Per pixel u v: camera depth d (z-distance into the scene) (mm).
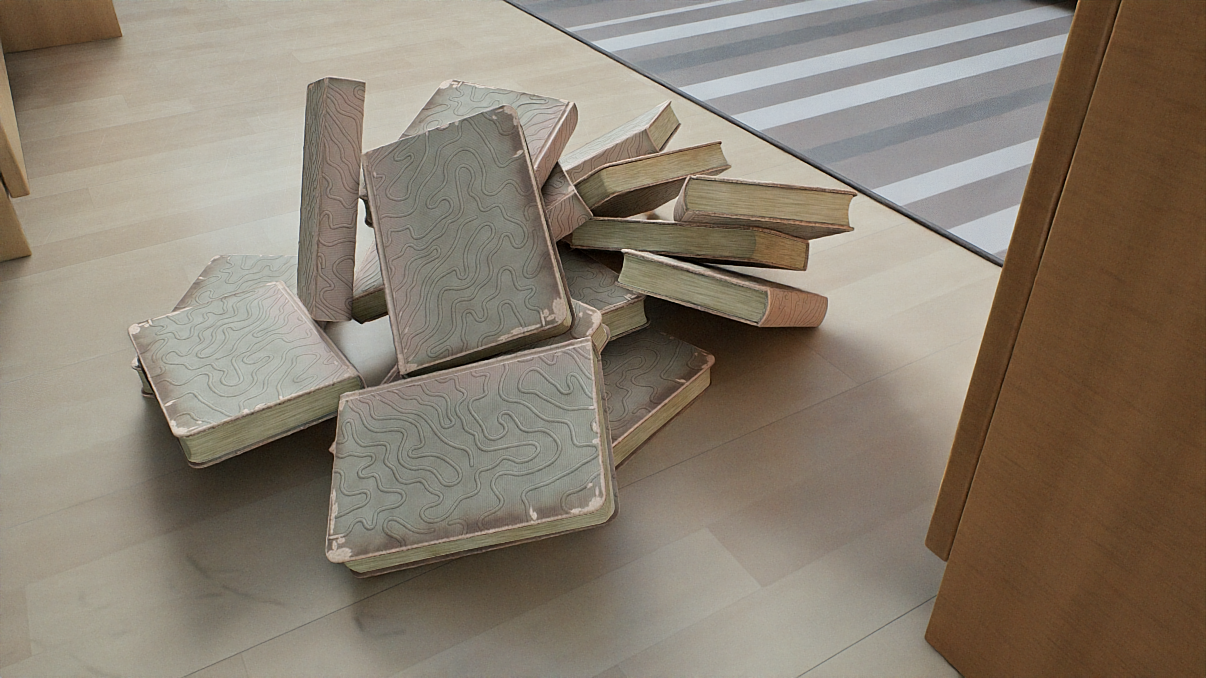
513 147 700
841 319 867
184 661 562
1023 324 435
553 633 578
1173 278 365
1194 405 374
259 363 695
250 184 1109
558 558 628
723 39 1549
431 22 1654
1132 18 348
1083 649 464
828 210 697
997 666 523
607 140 959
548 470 586
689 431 736
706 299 707
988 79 1385
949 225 1007
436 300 675
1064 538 453
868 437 730
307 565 624
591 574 617
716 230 779
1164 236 363
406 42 1560
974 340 838
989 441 476
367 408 652
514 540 596
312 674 555
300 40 1570
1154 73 347
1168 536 402
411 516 595
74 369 806
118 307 887
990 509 490
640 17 1655
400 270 688
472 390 636
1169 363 377
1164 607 415
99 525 655
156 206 1062
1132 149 364
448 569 621
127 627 583
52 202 1071
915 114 1271
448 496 595
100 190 1097
